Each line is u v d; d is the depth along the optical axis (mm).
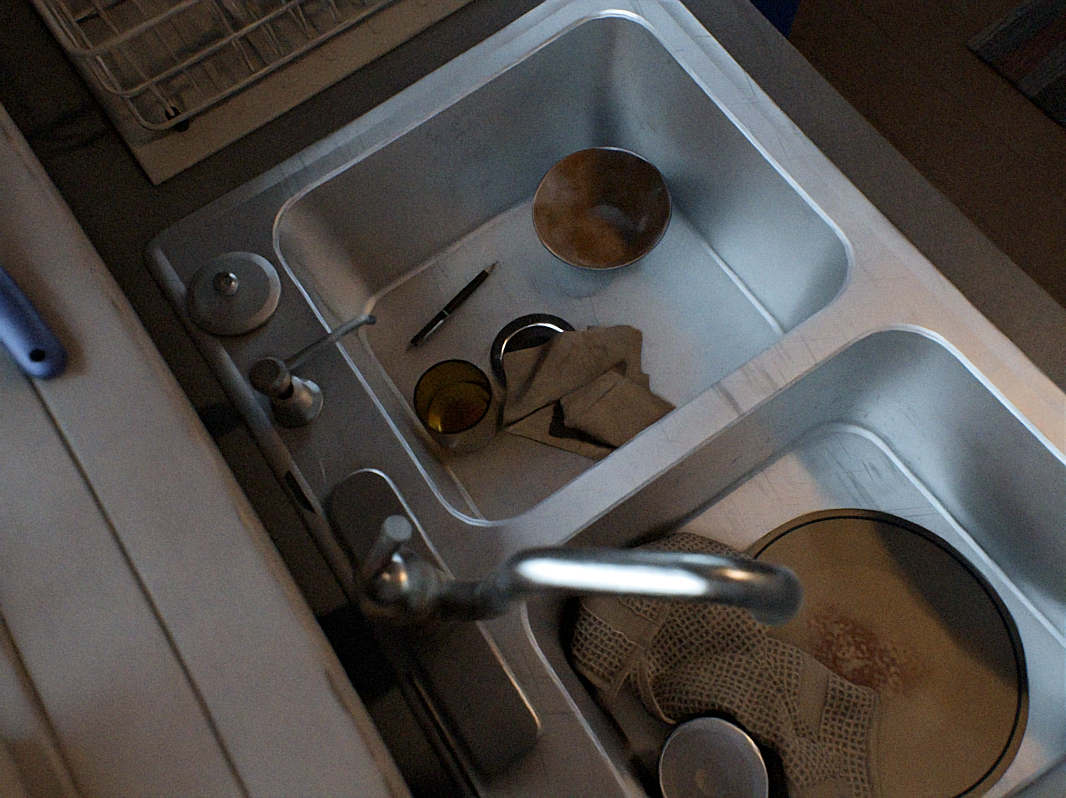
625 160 989
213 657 480
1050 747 824
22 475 522
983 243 773
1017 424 728
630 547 869
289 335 790
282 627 483
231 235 827
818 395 829
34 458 524
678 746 755
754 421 768
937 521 893
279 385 699
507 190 1014
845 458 919
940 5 1954
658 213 977
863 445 922
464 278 1018
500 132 932
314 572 721
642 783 778
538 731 658
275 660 477
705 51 855
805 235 831
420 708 678
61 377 540
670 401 952
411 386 979
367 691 689
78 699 479
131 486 515
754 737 764
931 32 1934
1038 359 737
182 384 784
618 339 957
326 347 713
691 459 745
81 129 877
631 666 825
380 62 882
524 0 894
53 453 525
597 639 841
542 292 1006
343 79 878
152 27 748
